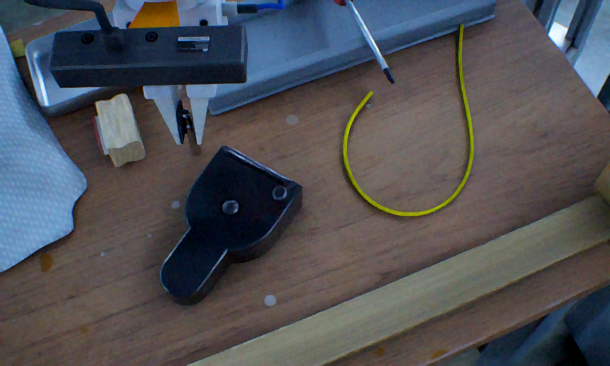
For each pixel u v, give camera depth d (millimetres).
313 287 581
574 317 1276
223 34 447
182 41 446
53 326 571
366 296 563
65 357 559
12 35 723
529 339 875
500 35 699
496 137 643
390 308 558
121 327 570
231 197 588
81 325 571
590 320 1220
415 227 603
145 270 593
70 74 448
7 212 621
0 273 595
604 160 628
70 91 681
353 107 663
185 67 443
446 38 699
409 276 570
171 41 447
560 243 579
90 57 444
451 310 559
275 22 710
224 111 664
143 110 670
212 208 585
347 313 557
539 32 700
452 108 659
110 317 574
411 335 559
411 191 620
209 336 564
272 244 594
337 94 671
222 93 649
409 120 654
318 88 675
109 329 569
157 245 603
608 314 1150
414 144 642
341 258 592
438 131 648
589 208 593
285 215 585
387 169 631
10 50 706
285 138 649
